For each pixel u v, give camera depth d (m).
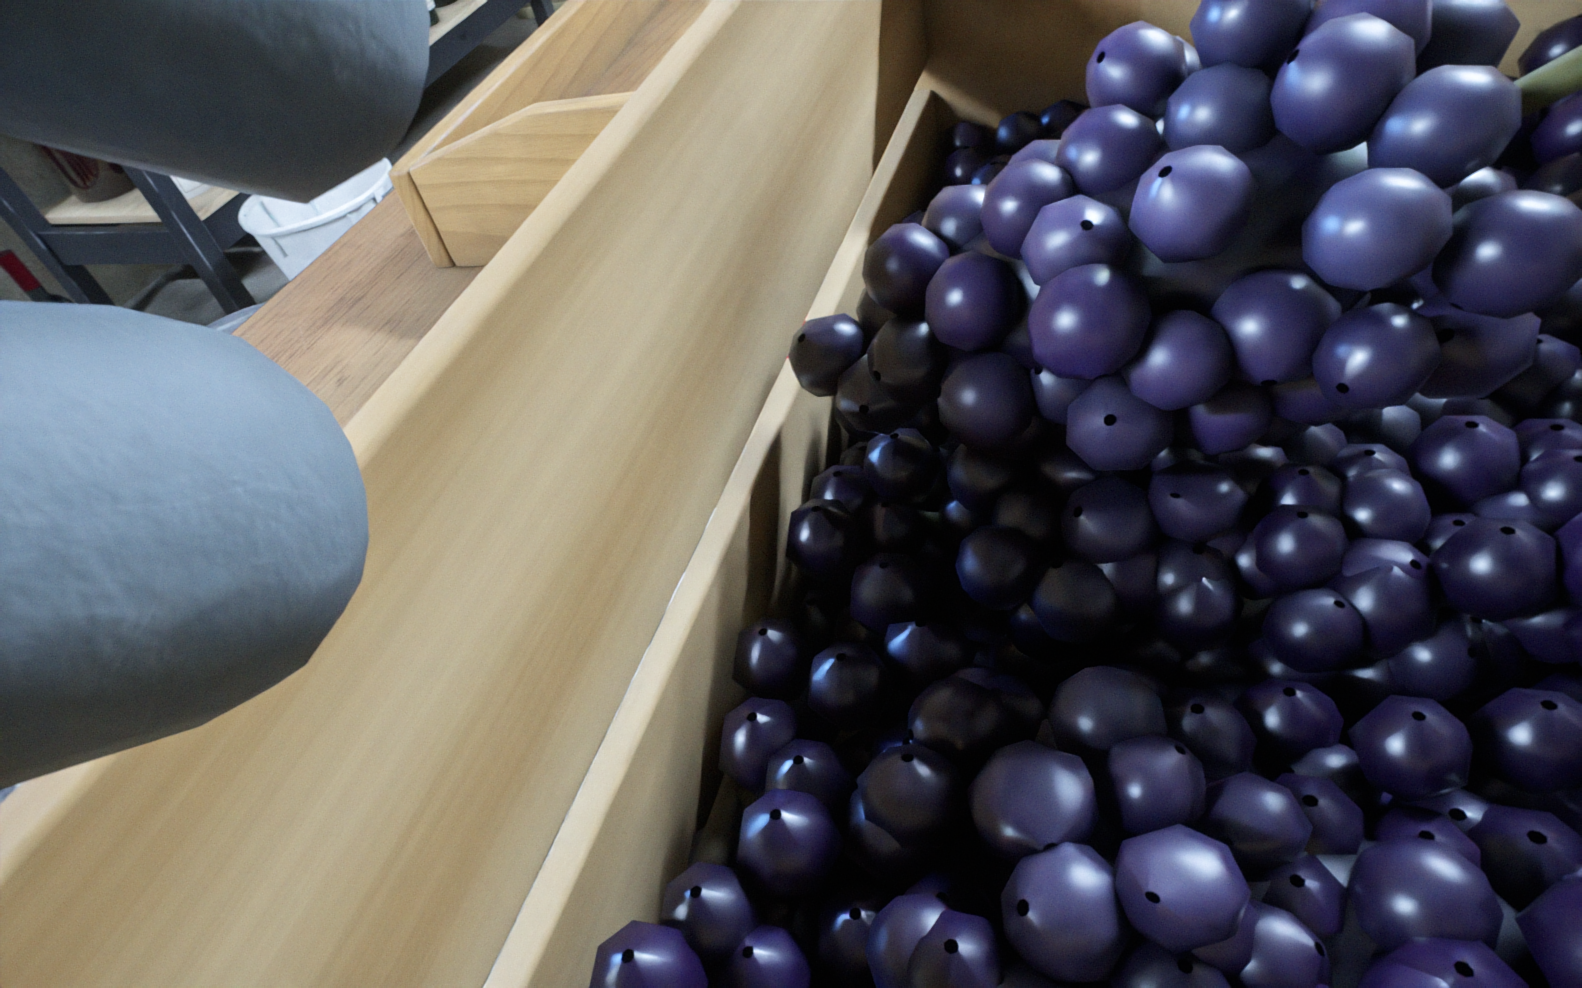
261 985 0.099
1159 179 0.139
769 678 0.181
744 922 0.149
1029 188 0.158
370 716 0.109
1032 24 0.292
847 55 0.239
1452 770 0.141
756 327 0.198
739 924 0.148
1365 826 0.143
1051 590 0.175
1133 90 0.161
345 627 0.106
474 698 0.125
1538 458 0.177
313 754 0.103
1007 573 0.179
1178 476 0.174
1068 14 0.287
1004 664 0.193
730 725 0.171
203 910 0.092
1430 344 0.134
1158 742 0.142
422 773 0.117
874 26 0.256
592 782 0.159
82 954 0.083
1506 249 0.129
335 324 0.448
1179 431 0.165
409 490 0.113
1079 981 0.131
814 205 0.224
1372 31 0.134
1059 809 0.136
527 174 0.417
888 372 0.180
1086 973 0.128
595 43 0.563
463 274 0.456
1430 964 0.124
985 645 0.202
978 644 0.202
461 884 0.125
